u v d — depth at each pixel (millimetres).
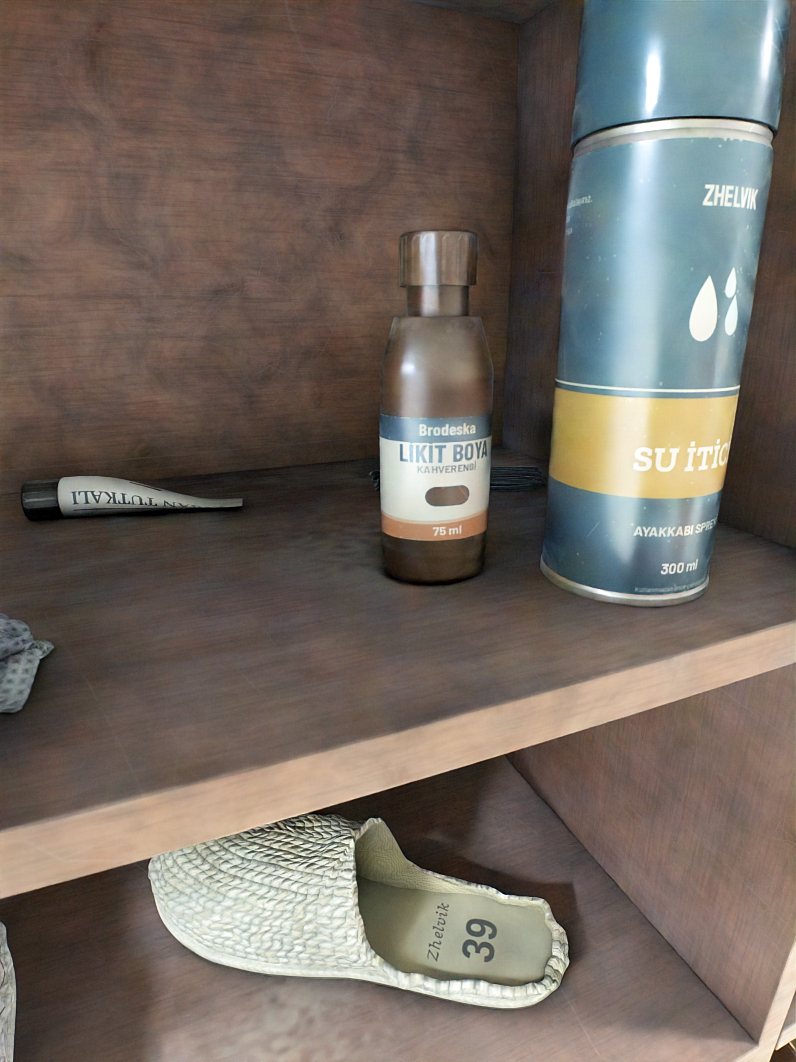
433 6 378
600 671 182
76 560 267
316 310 408
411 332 211
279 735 155
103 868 136
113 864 137
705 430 203
